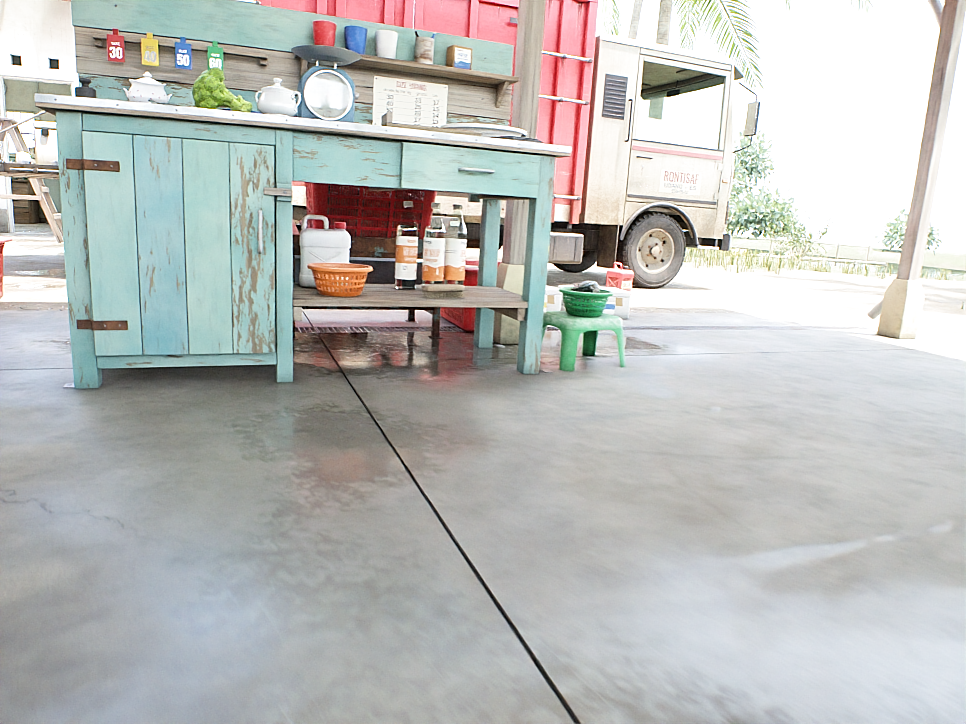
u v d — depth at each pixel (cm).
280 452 151.0
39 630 83.5
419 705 75.7
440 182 213.2
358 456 151.8
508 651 86.4
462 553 112.3
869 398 238.1
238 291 197.4
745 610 98.9
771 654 88.6
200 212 188.6
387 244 282.3
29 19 816.7
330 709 74.1
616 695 79.2
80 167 176.7
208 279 193.6
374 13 457.1
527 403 204.2
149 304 189.3
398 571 104.2
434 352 270.4
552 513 128.5
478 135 215.3
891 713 78.1
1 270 336.0
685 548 117.4
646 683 81.7
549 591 101.2
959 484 156.4
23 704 70.9
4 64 818.2
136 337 190.0
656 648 88.7
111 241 182.0
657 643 89.8
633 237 586.3
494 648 86.8
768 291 665.6
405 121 258.6
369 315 354.3
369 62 240.3
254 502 124.9
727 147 598.5
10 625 83.9
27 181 1110.7
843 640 92.4
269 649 83.6
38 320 286.0
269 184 193.7
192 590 95.1
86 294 184.6
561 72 511.4
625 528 123.9
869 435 192.3
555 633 90.8
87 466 135.8
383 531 117.0
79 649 80.6
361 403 193.3
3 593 90.5
